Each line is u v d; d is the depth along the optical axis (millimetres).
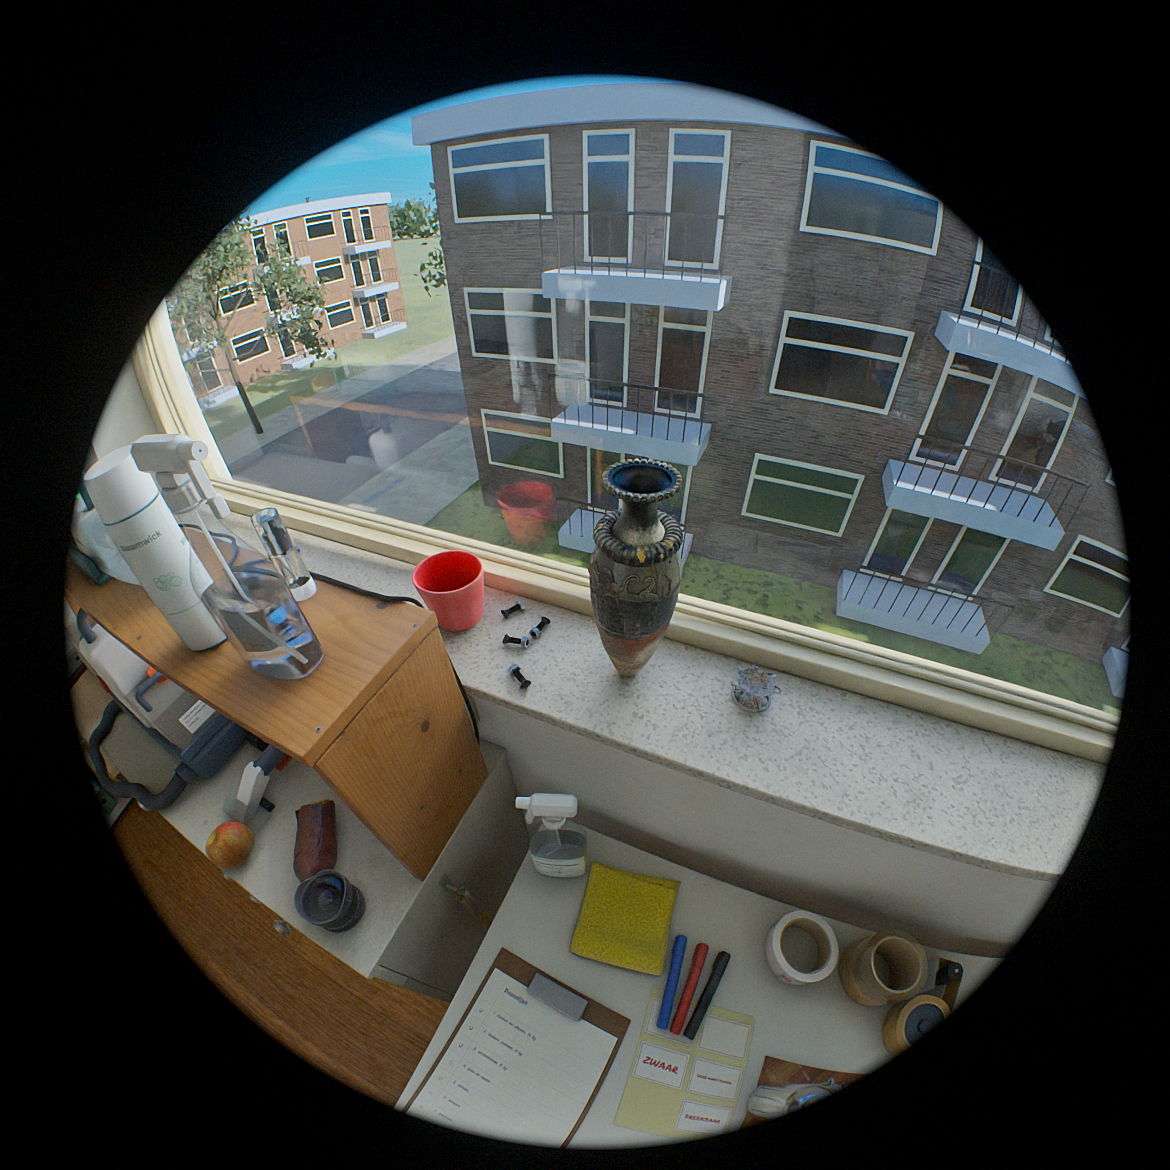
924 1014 548
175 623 453
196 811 726
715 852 790
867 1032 577
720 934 701
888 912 710
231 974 1151
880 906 706
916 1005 559
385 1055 1058
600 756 719
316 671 469
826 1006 614
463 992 639
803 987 637
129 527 372
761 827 673
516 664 672
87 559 560
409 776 568
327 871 611
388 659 482
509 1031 600
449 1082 544
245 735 818
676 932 705
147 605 544
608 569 511
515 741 805
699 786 662
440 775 641
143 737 825
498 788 863
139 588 570
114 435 850
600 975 661
